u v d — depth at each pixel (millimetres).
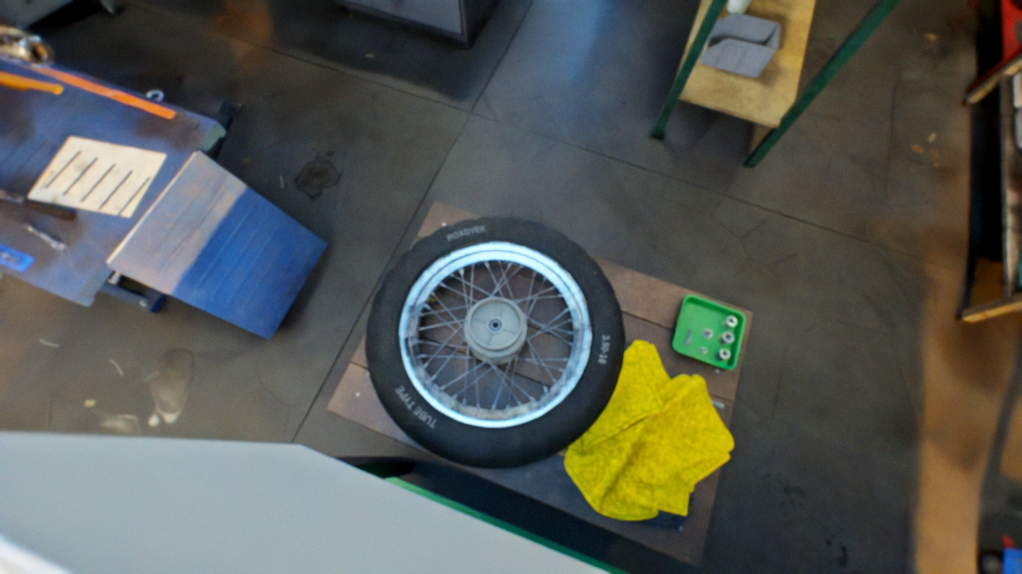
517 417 917
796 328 1631
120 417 1483
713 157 1905
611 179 1856
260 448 556
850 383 1560
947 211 1825
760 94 1703
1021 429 1512
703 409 1025
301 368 1552
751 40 1752
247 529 287
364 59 2082
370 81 2037
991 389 1560
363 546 344
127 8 2183
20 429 1465
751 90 1709
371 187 1825
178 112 1303
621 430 973
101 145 1256
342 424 1487
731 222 1790
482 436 893
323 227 1755
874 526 1397
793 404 1531
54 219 1168
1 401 1497
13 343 1569
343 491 504
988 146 1949
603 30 2174
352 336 1597
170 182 1223
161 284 1225
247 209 1386
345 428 1482
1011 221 1591
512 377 1001
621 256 1727
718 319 1113
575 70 2074
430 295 1051
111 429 1469
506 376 1007
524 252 1055
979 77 2097
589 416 919
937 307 1670
